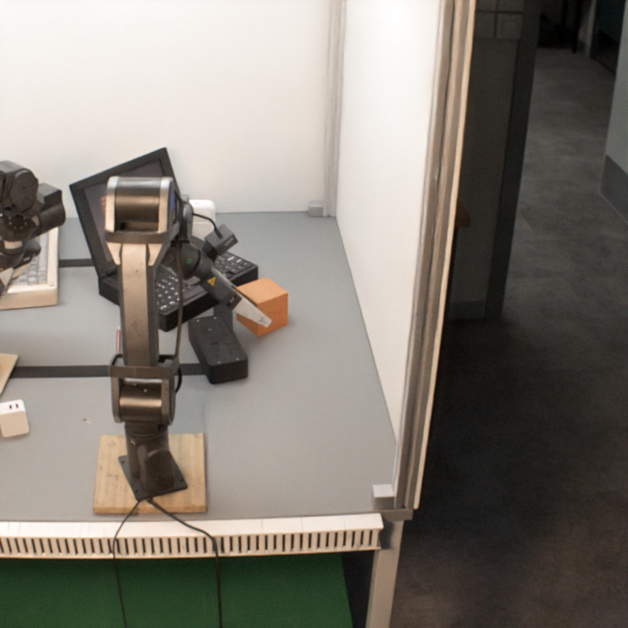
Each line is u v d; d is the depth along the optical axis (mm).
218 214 2163
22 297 1786
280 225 2127
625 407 3027
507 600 2325
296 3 1933
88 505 1357
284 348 1722
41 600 1972
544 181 4536
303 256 2011
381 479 1436
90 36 1918
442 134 1088
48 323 1761
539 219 4176
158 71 1978
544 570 2414
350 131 1912
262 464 1455
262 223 2132
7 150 2028
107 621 1939
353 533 1358
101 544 1322
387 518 1386
